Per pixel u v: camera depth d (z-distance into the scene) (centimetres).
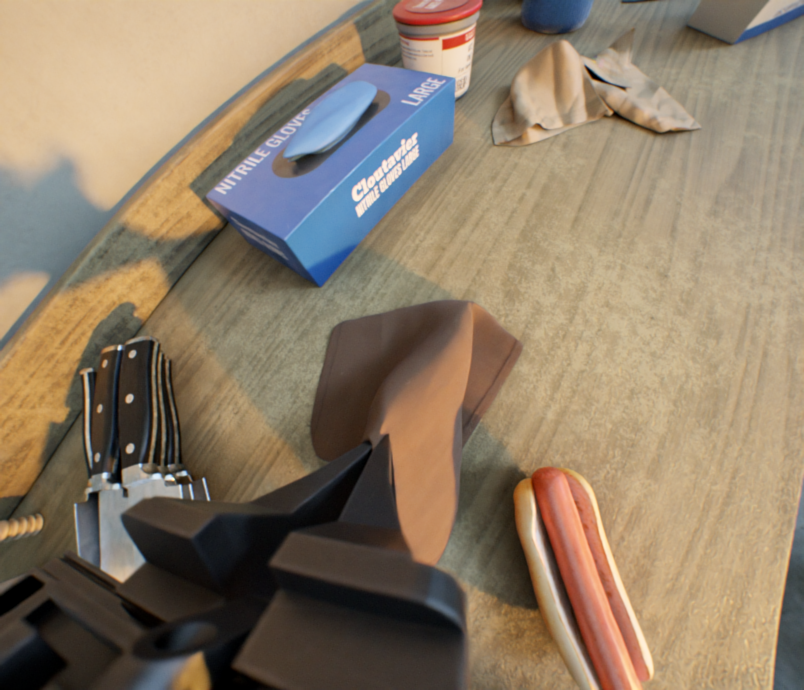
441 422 14.2
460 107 30.0
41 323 17.8
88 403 20.3
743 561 12.9
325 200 18.5
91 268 19.4
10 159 14.7
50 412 20.7
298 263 20.8
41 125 15.1
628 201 22.4
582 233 21.9
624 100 24.8
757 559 12.8
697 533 13.9
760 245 19.2
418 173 25.9
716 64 27.9
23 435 19.4
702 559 13.4
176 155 21.6
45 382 19.6
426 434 13.3
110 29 15.5
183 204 23.5
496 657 13.5
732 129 23.9
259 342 22.7
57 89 15.0
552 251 21.7
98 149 18.2
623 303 19.4
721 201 21.1
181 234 24.8
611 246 21.1
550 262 21.4
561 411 17.6
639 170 23.4
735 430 15.3
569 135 26.1
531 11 33.3
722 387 16.3
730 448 15.0
